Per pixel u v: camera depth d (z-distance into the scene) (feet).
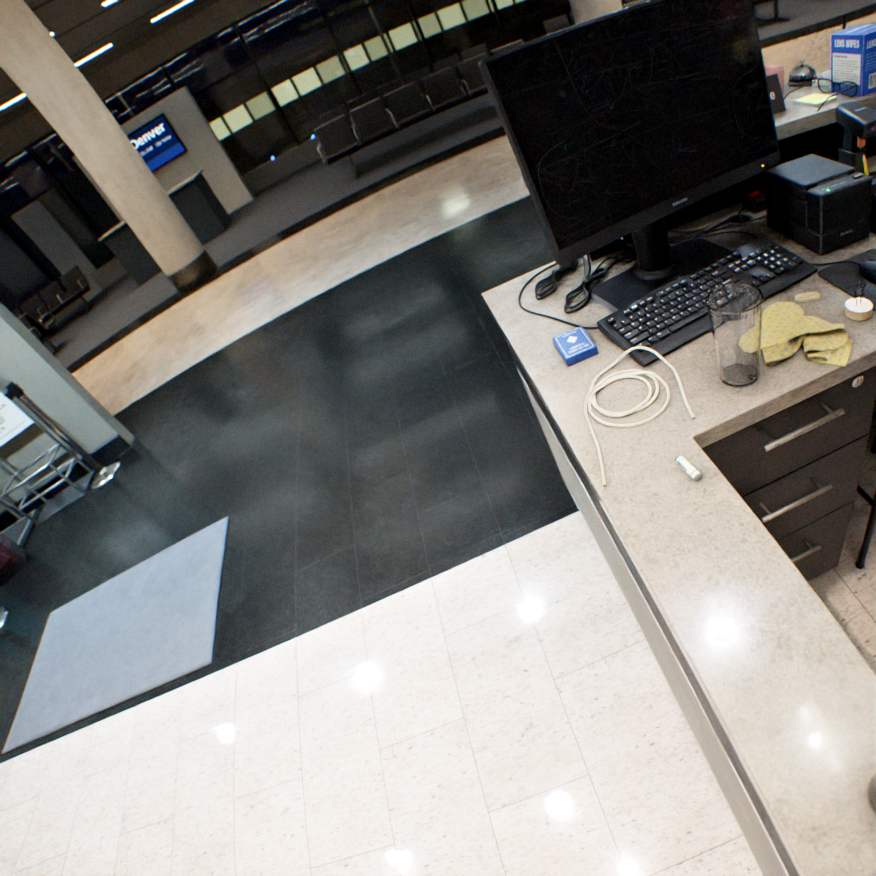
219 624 7.258
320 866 4.632
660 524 2.469
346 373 10.697
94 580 9.197
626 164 2.877
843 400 3.039
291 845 4.851
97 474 11.997
